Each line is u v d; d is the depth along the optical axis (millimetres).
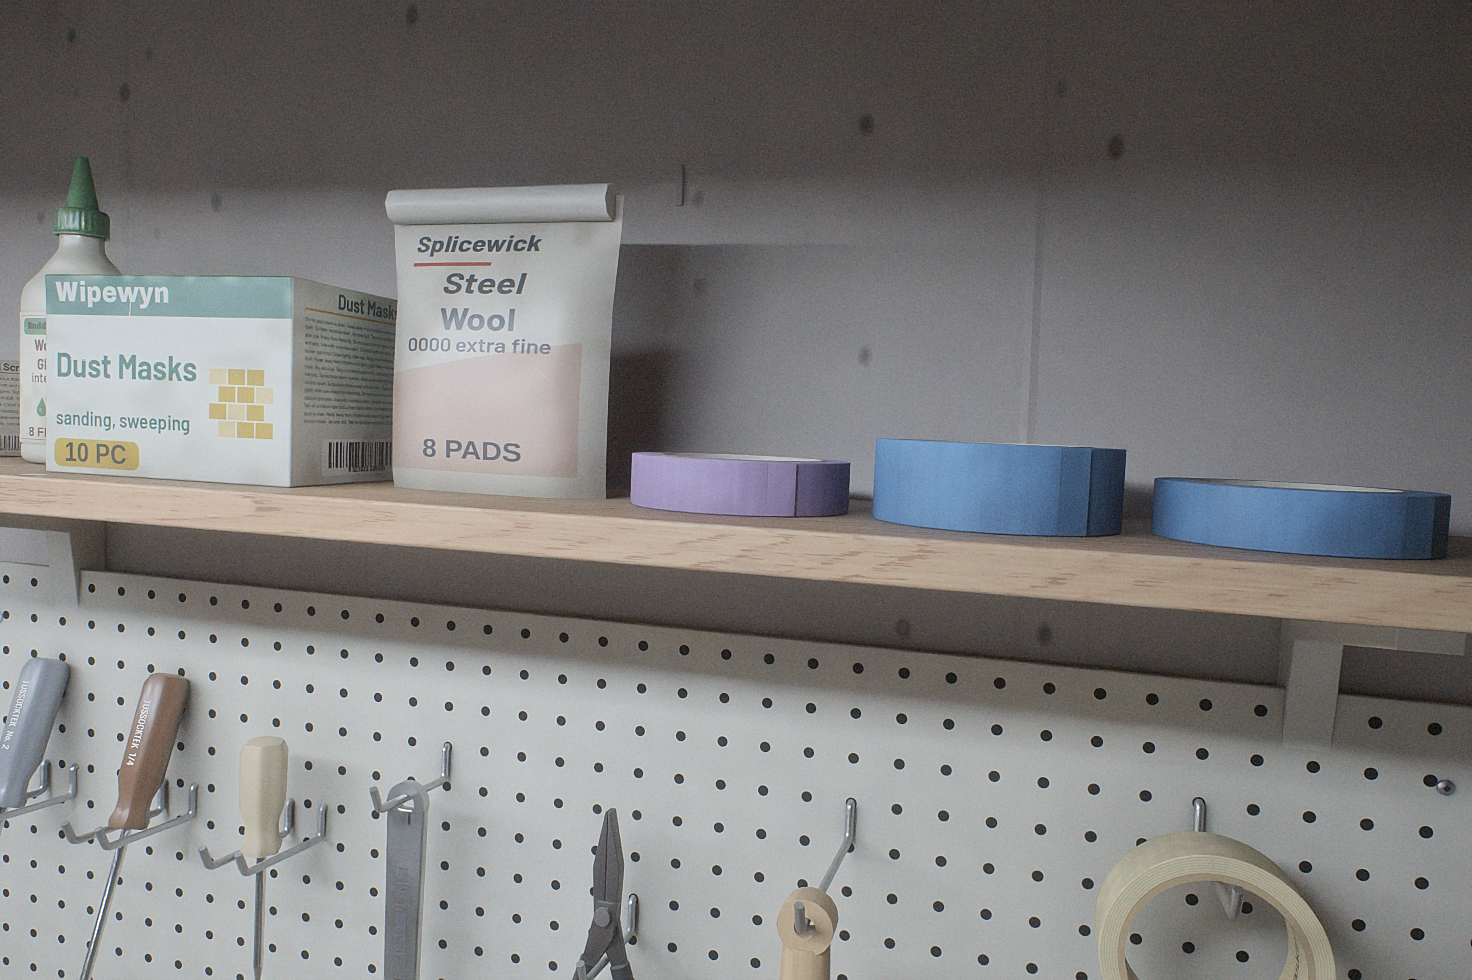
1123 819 540
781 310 598
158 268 715
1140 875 476
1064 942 551
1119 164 545
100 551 734
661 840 611
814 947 462
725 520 422
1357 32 513
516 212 508
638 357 623
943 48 567
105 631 715
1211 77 531
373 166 666
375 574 680
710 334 610
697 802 603
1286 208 525
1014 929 558
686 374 615
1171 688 530
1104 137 547
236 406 498
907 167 575
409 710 653
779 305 598
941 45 567
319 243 679
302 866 680
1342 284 520
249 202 692
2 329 755
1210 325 537
